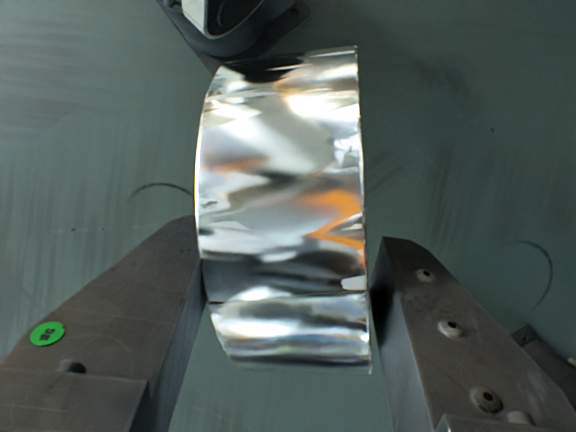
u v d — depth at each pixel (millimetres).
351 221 115
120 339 97
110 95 332
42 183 344
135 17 324
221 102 133
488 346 107
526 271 343
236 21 220
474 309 118
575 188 333
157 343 97
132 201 344
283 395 364
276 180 120
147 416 84
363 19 320
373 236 343
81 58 329
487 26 318
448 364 100
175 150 337
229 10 201
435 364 100
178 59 327
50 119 336
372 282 152
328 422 366
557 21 316
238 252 123
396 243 142
